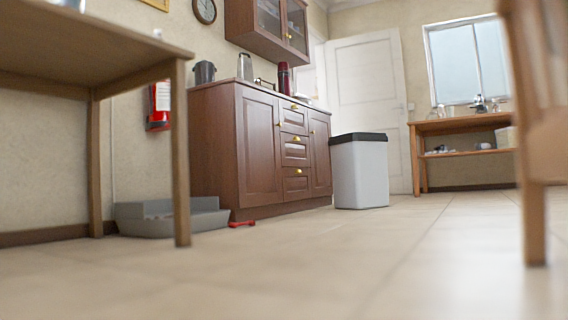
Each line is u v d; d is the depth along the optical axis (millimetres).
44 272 897
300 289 733
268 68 3296
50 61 1235
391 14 4375
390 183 4179
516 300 536
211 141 2127
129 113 1916
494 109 3397
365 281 759
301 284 770
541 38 488
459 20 4009
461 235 1203
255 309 622
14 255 1132
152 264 1024
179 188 1310
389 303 606
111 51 1221
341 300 645
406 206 2556
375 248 1115
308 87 7599
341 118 4478
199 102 2184
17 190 1348
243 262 1024
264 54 3122
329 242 1286
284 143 2528
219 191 2088
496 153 3612
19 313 565
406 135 4109
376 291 686
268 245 1295
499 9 708
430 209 2207
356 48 4420
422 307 569
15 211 1331
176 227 1314
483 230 1256
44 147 1473
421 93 4188
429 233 1311
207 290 751
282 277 838
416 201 2965
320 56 4679
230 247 1285
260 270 918
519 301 529
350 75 4450
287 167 2541
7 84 1271
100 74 1458
